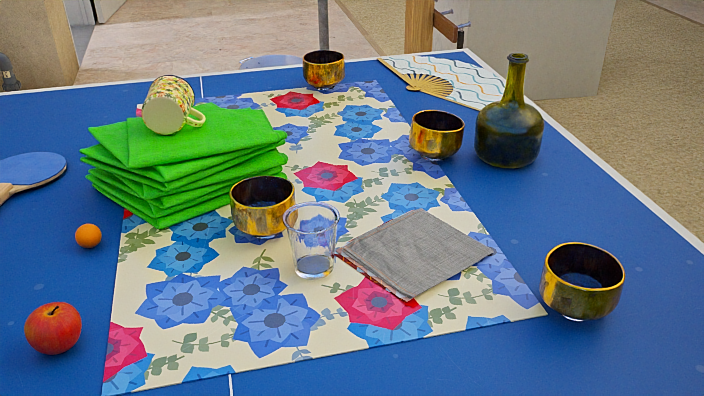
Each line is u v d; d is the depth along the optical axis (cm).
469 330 85.9
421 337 84.5
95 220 109.8
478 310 88.9
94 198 116.0
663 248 101.0
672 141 297.9
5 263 99.8
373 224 107.3
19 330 87.0
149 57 406.4
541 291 87.2
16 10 325.8
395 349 83.1
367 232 104.0
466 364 80.7
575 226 106.5
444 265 96.2
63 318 80.5
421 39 249.6
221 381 78.8
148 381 78.6
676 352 82.0
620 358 81.2
